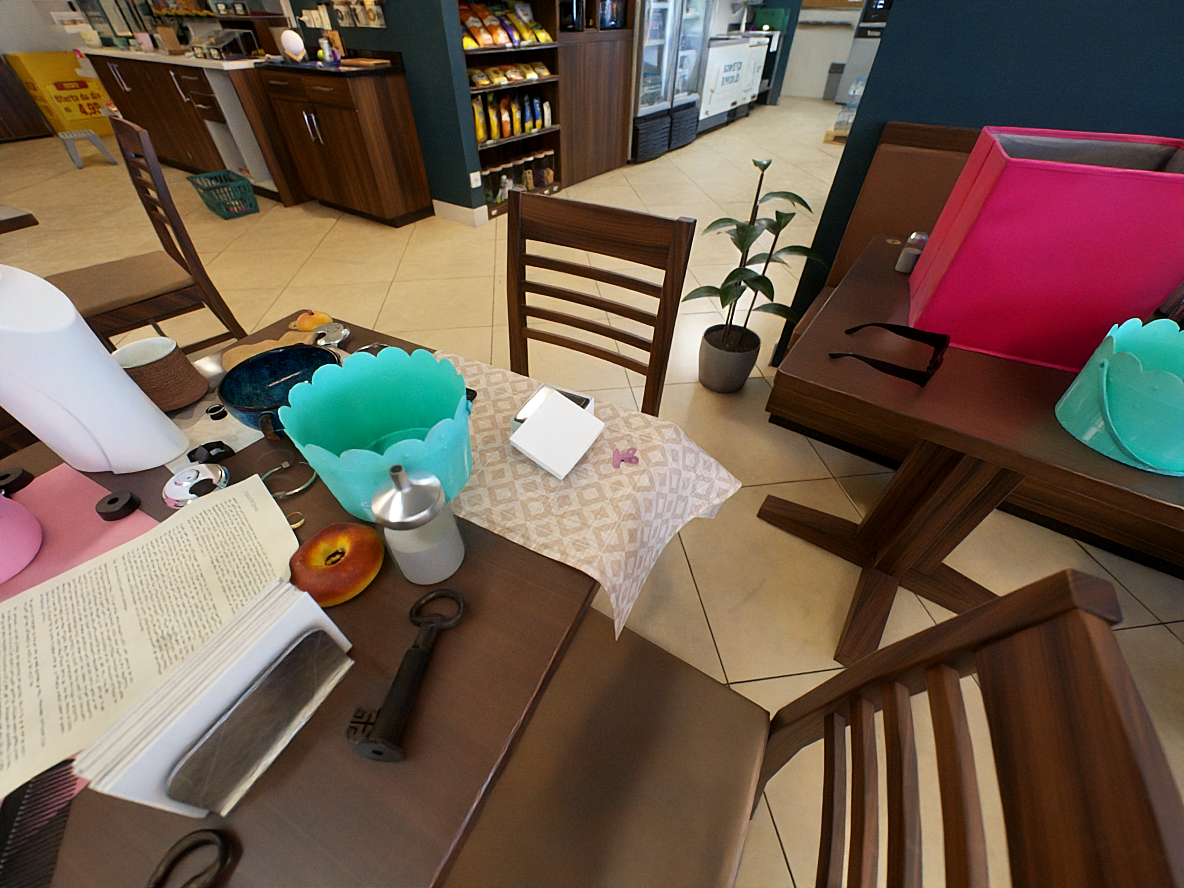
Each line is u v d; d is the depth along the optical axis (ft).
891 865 1.162
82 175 14.368
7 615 1.466
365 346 2.590
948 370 2.460
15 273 1.578
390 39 9.403
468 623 1.453
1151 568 4.368
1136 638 3.886
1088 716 0.885
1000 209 2.174
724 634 3.909
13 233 10.730
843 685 1.640
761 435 5.714
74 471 1.921
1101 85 3.730
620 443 2.039
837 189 5.130
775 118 21.661
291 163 11.783
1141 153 2.444
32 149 16.931
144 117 13.797
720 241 10.398
